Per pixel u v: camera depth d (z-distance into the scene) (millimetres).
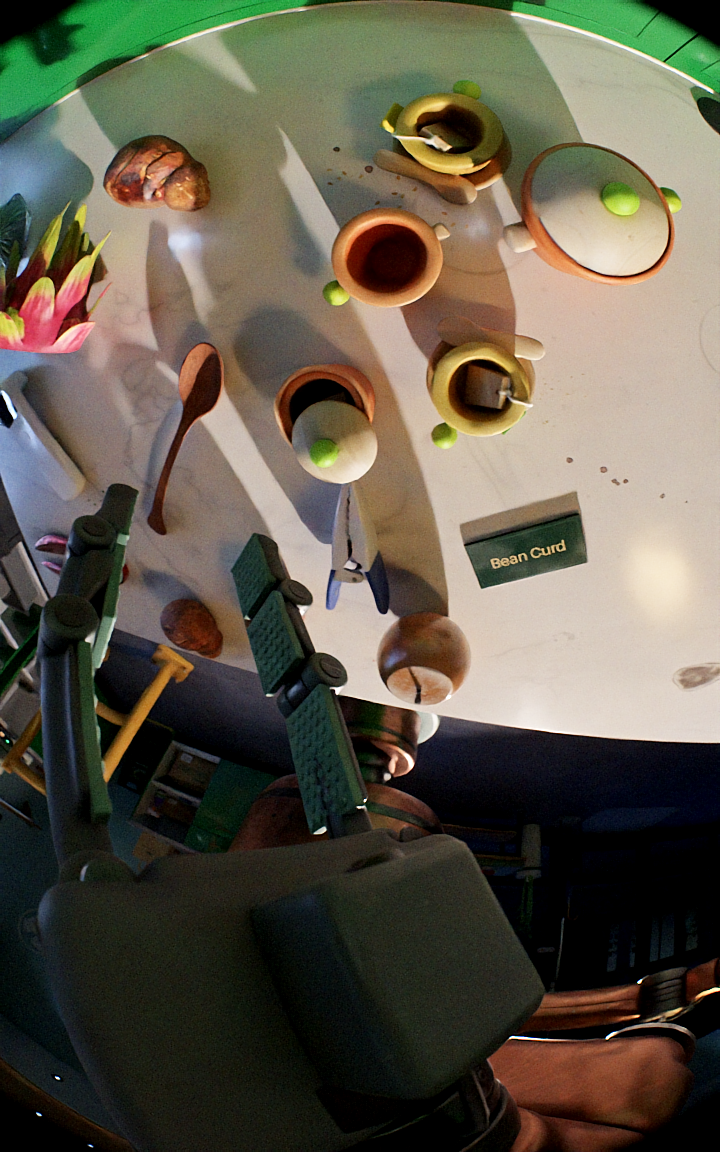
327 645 405
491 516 278
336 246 157
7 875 1632
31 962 1215
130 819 2166
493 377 190
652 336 171
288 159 149
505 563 295
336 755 109
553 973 1715
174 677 2160
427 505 285
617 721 391
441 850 51
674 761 1789
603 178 78
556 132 105
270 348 235
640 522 248
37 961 1252
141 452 307
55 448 301
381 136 133
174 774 2594
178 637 377
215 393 255
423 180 139
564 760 1926
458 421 205
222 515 331
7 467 357
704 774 1852
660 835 2536
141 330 238
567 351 196
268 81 104
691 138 63
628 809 2280
